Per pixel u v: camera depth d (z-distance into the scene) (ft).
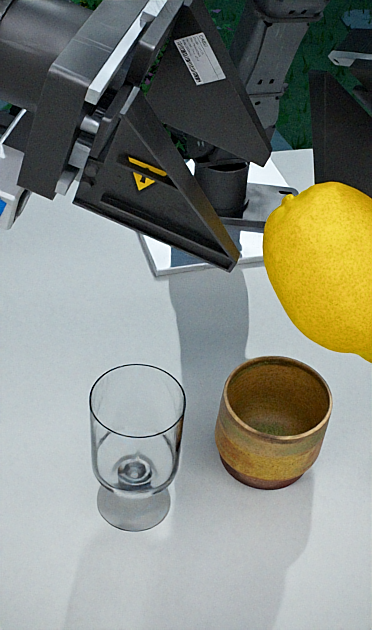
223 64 1.249
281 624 1.839
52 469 2.133
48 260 2.754
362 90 1.354
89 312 2.583
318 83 1.373
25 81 1.096
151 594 1.881
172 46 1.240
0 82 1.108
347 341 1.276
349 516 2.083
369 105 1.393
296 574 1.946
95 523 2.020
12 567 1.902
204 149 2.662
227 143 1.363
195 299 2.662
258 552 1.989
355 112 1.392
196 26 1.199
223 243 1.158
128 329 2.540
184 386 2.384
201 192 1.121
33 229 2.873
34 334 2.494
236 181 2.831
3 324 2.516
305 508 2.096
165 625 1.821
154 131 1.034
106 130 1.070
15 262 2.735
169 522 2.039
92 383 2.367
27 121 1.223
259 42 2.213
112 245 2.835
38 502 2.052
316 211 1.236
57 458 2.161
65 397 2.320
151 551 1.972
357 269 1.216
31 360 2.414
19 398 2.303
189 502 2.089
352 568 1.964
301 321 1.290
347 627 1.837
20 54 1.074
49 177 1.128
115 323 2.555
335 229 1.221
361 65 1.237
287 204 1.288
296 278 1.250
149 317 2.585
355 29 1.357
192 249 1.206
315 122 1.408
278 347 2.528
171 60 1.261
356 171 1.434
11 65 1.083
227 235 1.172
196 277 2.742
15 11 1.068
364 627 1.838
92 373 2.395
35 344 2.464
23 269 2.712
